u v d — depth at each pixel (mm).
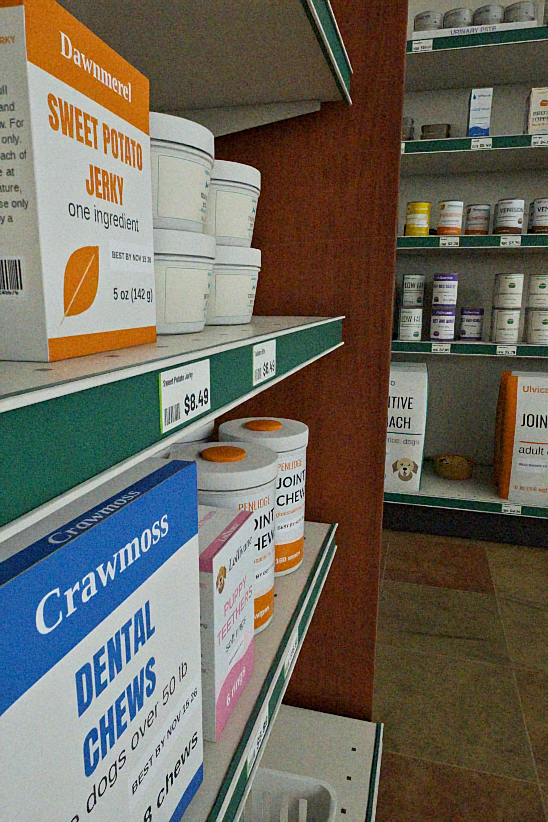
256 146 752
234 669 442
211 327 498
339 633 861
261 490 515
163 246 377
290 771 765
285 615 577
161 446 237
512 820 857
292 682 901
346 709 884
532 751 987
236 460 528
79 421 185
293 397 807
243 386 352
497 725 1046
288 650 520
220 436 645
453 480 1973
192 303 408
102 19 494
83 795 245
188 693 348
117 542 259
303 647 883
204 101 703
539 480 1743
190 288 402
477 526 1823
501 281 1723
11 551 217
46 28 226
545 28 1541
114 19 493
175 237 381
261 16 486
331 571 845
